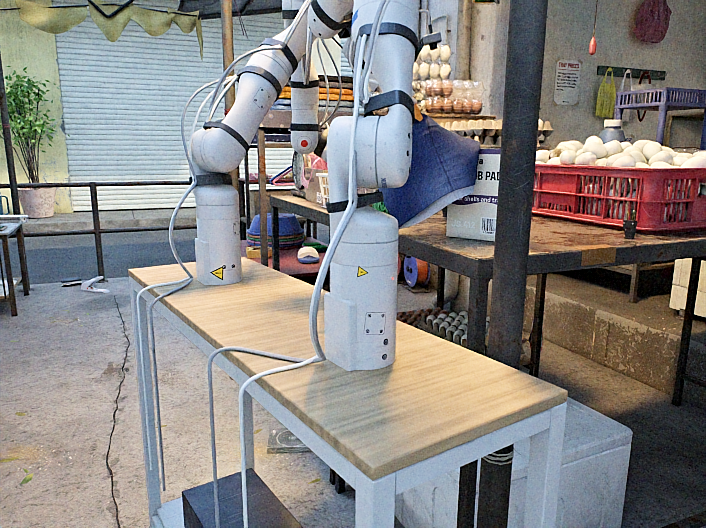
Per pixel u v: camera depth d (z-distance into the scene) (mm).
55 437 2085
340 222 663
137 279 1248
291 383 684
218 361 842
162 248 6027
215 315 960
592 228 1336
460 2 3218
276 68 1169
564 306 3026
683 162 1335
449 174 1094
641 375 2603
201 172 1164
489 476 834
